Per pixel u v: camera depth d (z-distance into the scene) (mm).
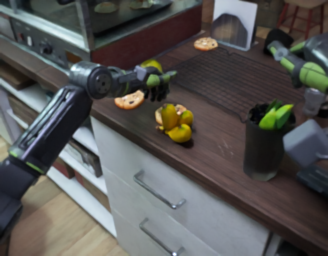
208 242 797
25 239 1541
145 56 1035
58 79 973
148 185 875
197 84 885
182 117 692
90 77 557
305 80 326
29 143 515
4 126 1781
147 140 737
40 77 997
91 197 1584
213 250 803
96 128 927
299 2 2802
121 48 939
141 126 778
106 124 840
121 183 1005
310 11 2768
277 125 525
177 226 876
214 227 740
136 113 822
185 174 690
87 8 795
